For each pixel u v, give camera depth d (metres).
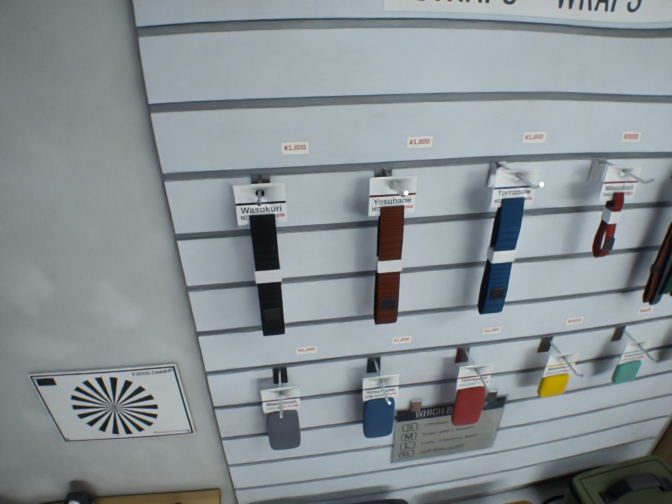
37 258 0.712
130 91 0.609
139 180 0.675
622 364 0.946
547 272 0.862
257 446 0.995
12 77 0.571
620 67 0.670
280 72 0.605
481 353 0.950
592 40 0.642
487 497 1.312
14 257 0.704
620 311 0.956
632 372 0.959
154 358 0.855
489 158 0.729
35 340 0.793
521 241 0.814
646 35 0.658
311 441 1.014
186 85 0.594
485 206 0.764
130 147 0.648
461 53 0.628
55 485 1.013
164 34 0.561
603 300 0.928
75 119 0.614
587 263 0.867
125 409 0.904
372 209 0.659
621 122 0.720
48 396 0.858
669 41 0.659
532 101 0.680
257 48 0.585
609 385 1.095
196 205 0.684
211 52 0.579
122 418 0.917
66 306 0.767
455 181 0.731
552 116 0.697
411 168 0.708
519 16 0.611
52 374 0.831
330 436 1.015
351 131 0.662
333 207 0.721
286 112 0.633
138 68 0.595
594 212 0.806
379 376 0.847
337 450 1.046
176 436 0.977
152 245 0.734
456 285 0.844
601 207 0.814
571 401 1.097
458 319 0.890
